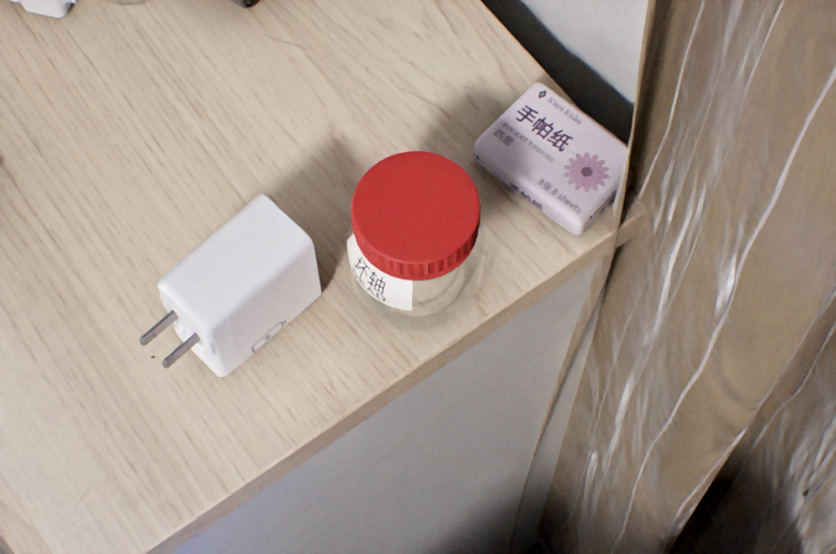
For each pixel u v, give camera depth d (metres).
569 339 0.940
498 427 1.005
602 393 0.998
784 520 0.812
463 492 1.093
